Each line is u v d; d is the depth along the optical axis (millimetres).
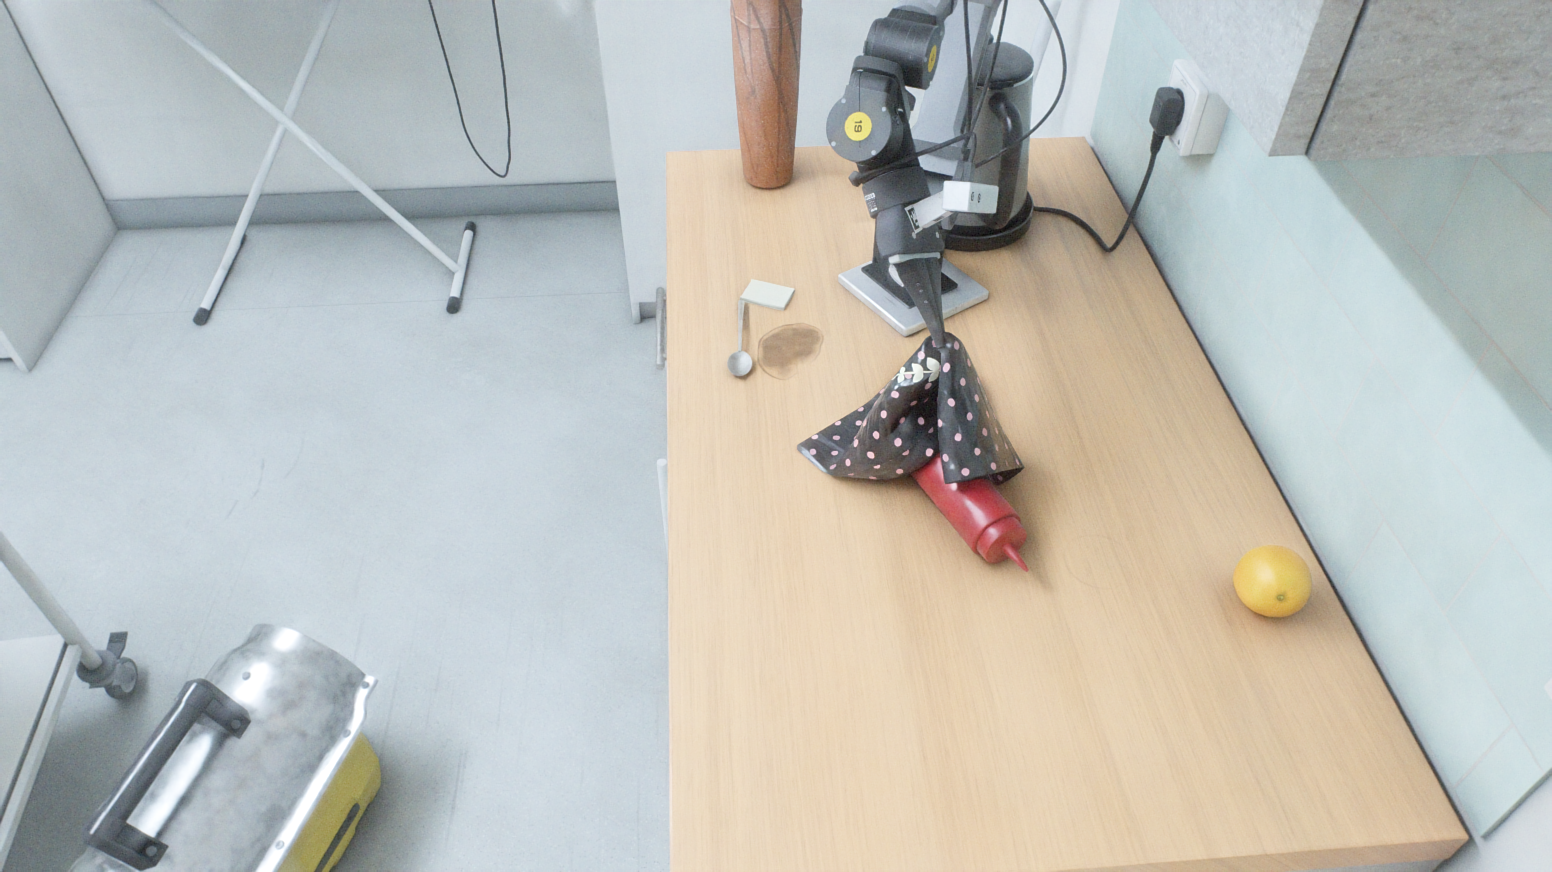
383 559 2185
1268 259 1109
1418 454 887
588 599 2117
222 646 2035
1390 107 480
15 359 2551
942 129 1202
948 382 999
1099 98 1554
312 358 2625
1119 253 1389
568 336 2689
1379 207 921
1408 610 911
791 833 839
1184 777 873
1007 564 1028
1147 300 1320
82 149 2845
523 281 2849
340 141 2887
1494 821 821
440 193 3008
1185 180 1290
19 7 2580
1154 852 829
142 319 2729
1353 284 964
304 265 2895
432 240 2980
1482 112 486
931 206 977
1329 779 873
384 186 2992
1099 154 1585
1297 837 838
